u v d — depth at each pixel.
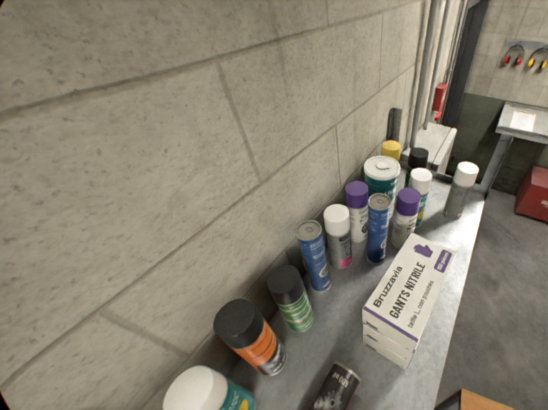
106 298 0.286
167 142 0.288
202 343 0.442
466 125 3.133
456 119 3.014
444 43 1.317
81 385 0.294
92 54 0.217
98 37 0.217
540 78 2.510
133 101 0.250
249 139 0.392
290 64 0.417
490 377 1.913
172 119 0.285
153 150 0.278
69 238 0.242
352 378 0.482
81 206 0.242
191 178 0.327
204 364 0.465
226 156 0.364
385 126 0.923
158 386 0.390
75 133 0.223
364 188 0.670
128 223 0.280
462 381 1.891
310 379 0.528
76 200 0.237
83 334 0.279
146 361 0.357
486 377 1.912
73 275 0.254
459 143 3.322
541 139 2.486
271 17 0.356
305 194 0.589
